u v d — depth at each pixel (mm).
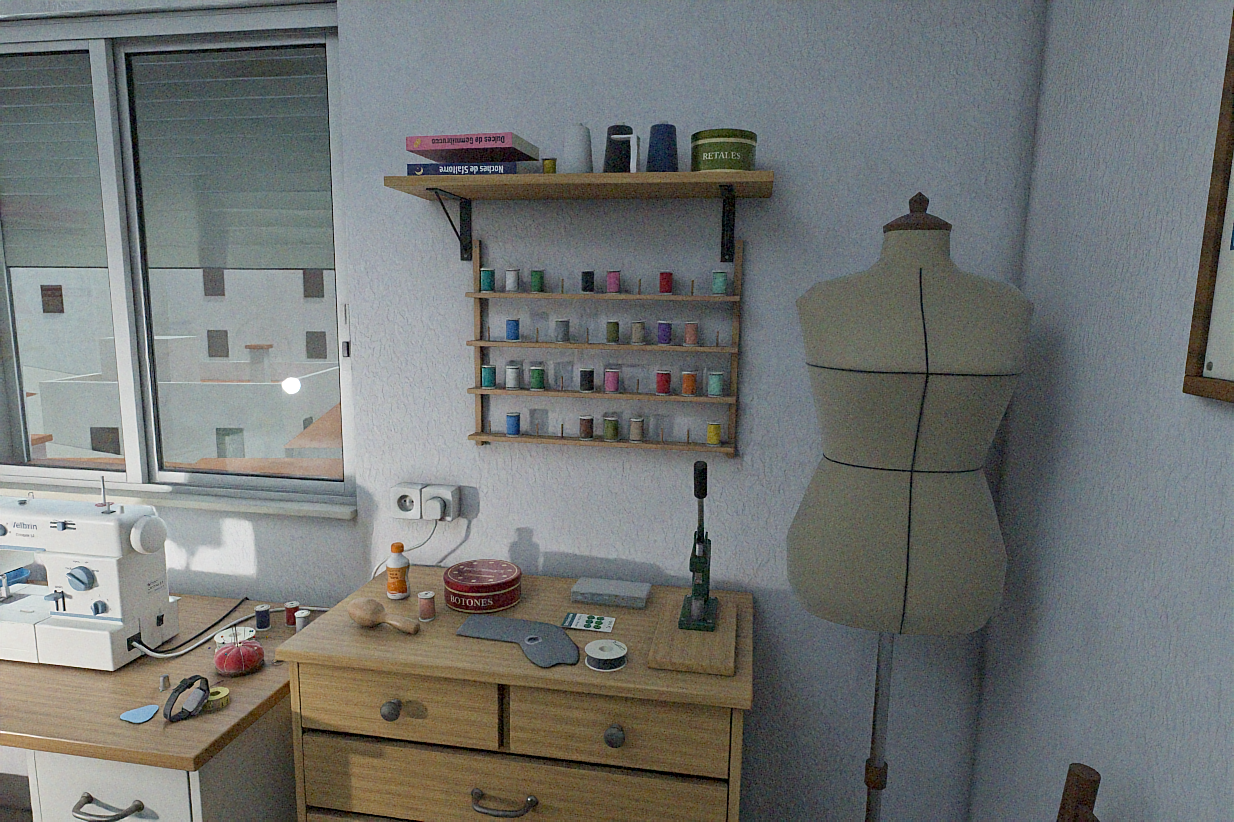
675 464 1574
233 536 1788
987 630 1504
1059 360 1209
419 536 1702
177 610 1561
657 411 1563
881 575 1172
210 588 1821
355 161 1596
